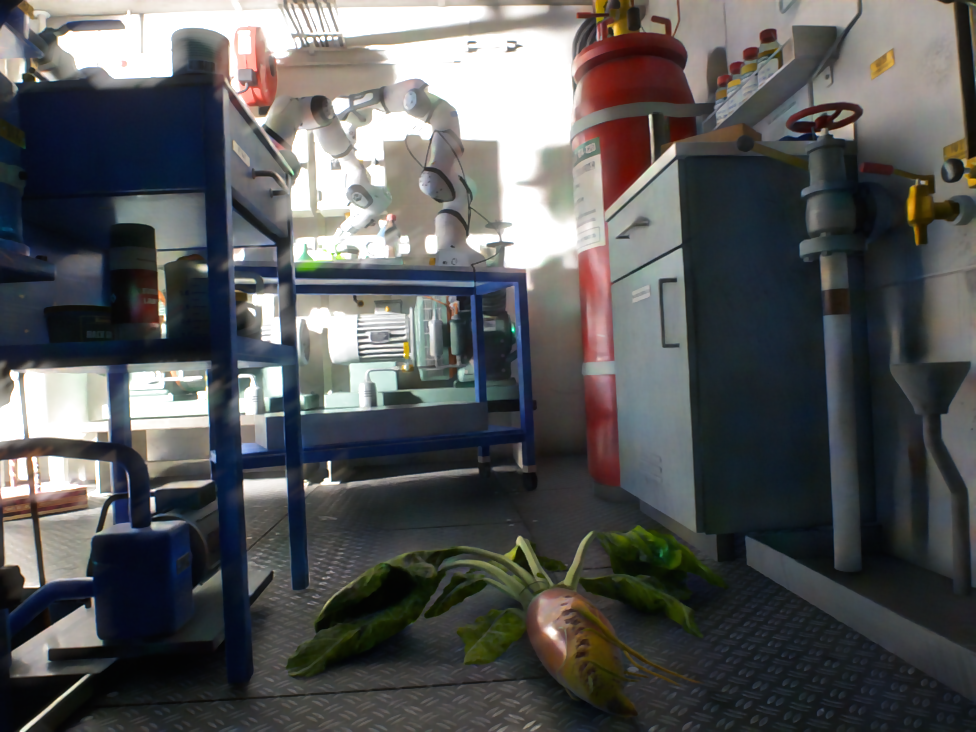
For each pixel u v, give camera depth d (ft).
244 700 2.920
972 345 3.742
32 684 2.984
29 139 3.068
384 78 11.016
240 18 10.869
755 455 4.616
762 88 5.346
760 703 2.680
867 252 4.651
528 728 2.591
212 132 3.111
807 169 4.506
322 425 7.052
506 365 9.689
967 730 2.368
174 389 9.449
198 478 10.243
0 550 2.861
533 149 11.168
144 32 10.758
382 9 11.031
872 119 4.509
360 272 7.045
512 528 6.007
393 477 9.463
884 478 4.577
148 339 3.093
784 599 3.852
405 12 11.057
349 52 10.983
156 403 9.195
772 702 2.682
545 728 2.584
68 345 3.067
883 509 4.600
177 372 9.237
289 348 4.366
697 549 5.012
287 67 10.910
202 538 3.671
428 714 2.737
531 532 5.823
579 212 7.246
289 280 4.498
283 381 4.486
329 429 7.083
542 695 2.856
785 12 5.464
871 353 4.664
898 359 4.383
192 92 3.124
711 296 4.612
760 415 4.623
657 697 2.785
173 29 10.791
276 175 3.700
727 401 4.608
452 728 2.617
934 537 4.107
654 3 8.701
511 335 9.833
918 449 4.226
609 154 6.852
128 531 3.267
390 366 9.714
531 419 7.877
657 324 5.210
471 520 6.424
